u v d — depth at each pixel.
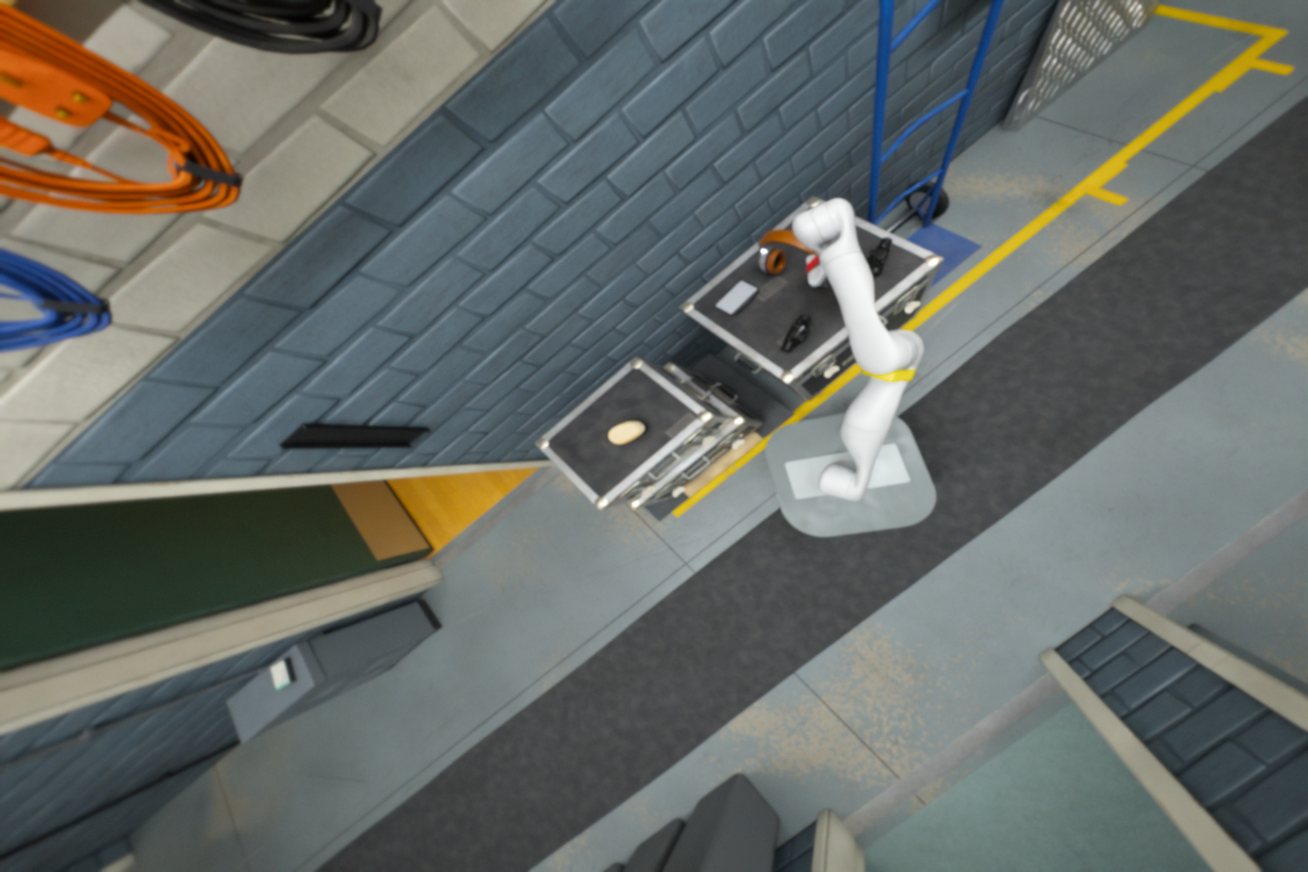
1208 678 0.812
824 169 1.102
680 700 1.369
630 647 1.454
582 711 1.445
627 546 1.554
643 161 0.732
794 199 1.125
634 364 1.062
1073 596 1.166
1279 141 1.299
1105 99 1.483
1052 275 1.387
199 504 1.369
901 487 1.075
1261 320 1.200
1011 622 1.189
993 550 1.243
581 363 1.115
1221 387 1.192
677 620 1.434
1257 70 1.372
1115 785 1.051
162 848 1.782
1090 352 1.297
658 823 1.304
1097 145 1.451
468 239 0.649
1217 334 1.220
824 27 0.744
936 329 1.445
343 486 1.770
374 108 0.462
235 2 0.309
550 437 1.080
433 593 1.731
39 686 0.901
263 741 1.778
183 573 1.188
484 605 1.654
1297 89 1.327
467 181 0.580
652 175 0.767
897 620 1.265
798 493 1.131
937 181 1.268
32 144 0.304
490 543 1.716
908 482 1.073
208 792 1.790
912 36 0.905
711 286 1.079
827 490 0.808
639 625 1.465
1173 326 1.255
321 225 0.516
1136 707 0.860
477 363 0.876
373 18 0.355
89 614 1.010
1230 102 1.370
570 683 1.480
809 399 1.344
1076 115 1.497
